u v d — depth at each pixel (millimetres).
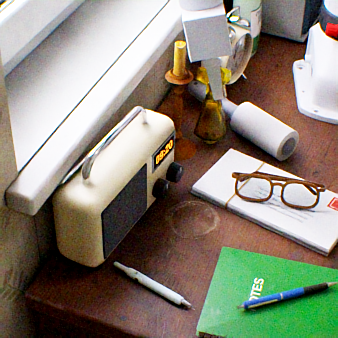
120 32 1139
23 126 968
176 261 1007
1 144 843
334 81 1206
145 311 945
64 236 957
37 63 1080
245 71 1343
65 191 924
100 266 997
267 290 949
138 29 1145
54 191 1011
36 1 1020
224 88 1276
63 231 952
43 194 890
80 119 976
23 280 997
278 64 1359
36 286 980
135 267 1001
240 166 1128
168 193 1106
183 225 1057
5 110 830
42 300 964
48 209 1009
